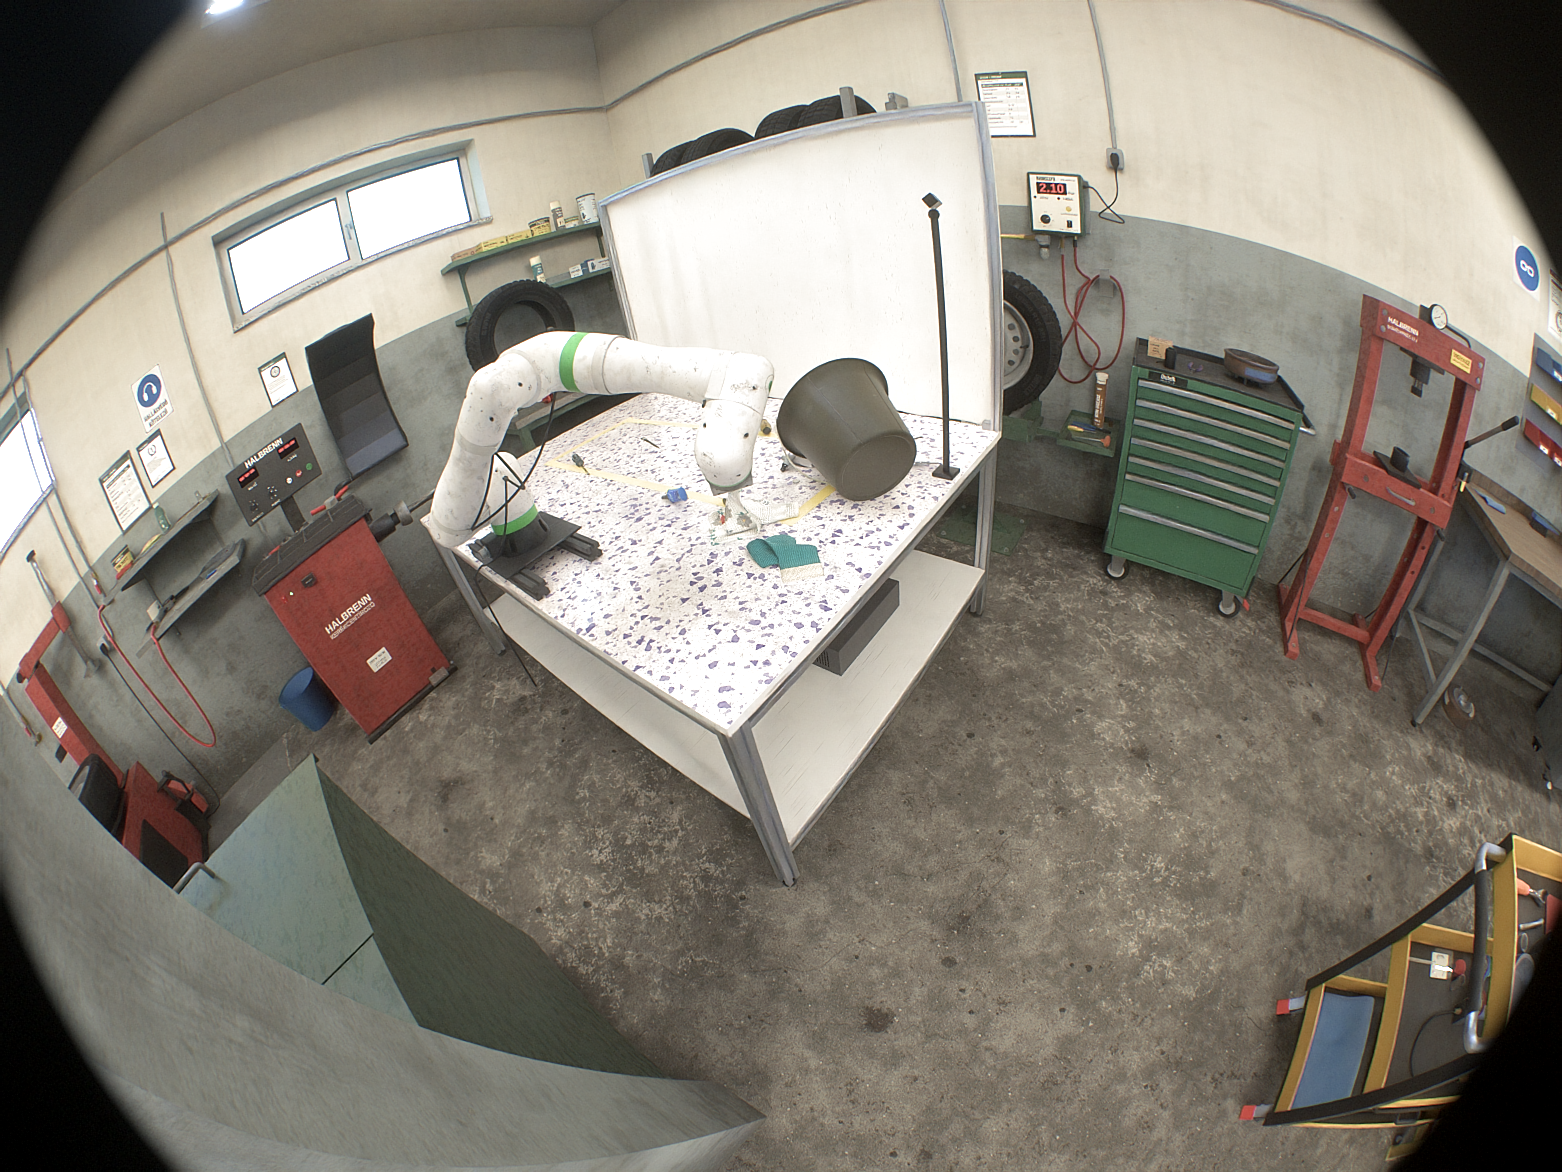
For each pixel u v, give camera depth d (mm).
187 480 1281
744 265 1757
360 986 335
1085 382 1972
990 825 1325
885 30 1355
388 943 411
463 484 938
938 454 1449
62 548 623
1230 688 1447
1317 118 534
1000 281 1243
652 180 1666
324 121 1092
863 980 1053
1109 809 1263
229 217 955
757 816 1057
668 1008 1039
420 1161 114
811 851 1366
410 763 1773
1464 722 767
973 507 2600
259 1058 82
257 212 1083
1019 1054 814
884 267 1461
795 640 942
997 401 1465
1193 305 1445
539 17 1537
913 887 1230
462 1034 373
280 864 450
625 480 1637
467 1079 242
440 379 2349
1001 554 2274
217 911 359
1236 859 996
